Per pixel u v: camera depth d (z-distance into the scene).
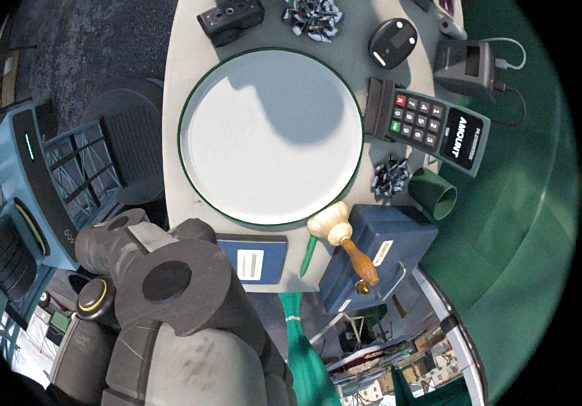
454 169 0.386
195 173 0.285
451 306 0.311
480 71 0.125
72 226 0.276
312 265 0.418
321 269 0.429
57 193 0.244
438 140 0.178
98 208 0.565
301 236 0.372
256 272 0.394
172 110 0.247
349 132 0.273
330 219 0.312
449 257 0.375
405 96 0.204
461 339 0.224
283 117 0.258
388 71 0.235
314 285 0.460
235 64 0.217
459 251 0.343
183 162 0.267
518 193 0.169
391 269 0.320
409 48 0.182
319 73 0.230
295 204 0.326
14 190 0.154
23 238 0.171
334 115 0.260
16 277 0.106
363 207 0.333
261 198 0.315
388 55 0.197
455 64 0.171
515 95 0.134
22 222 0.175
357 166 0.290
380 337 3.117
